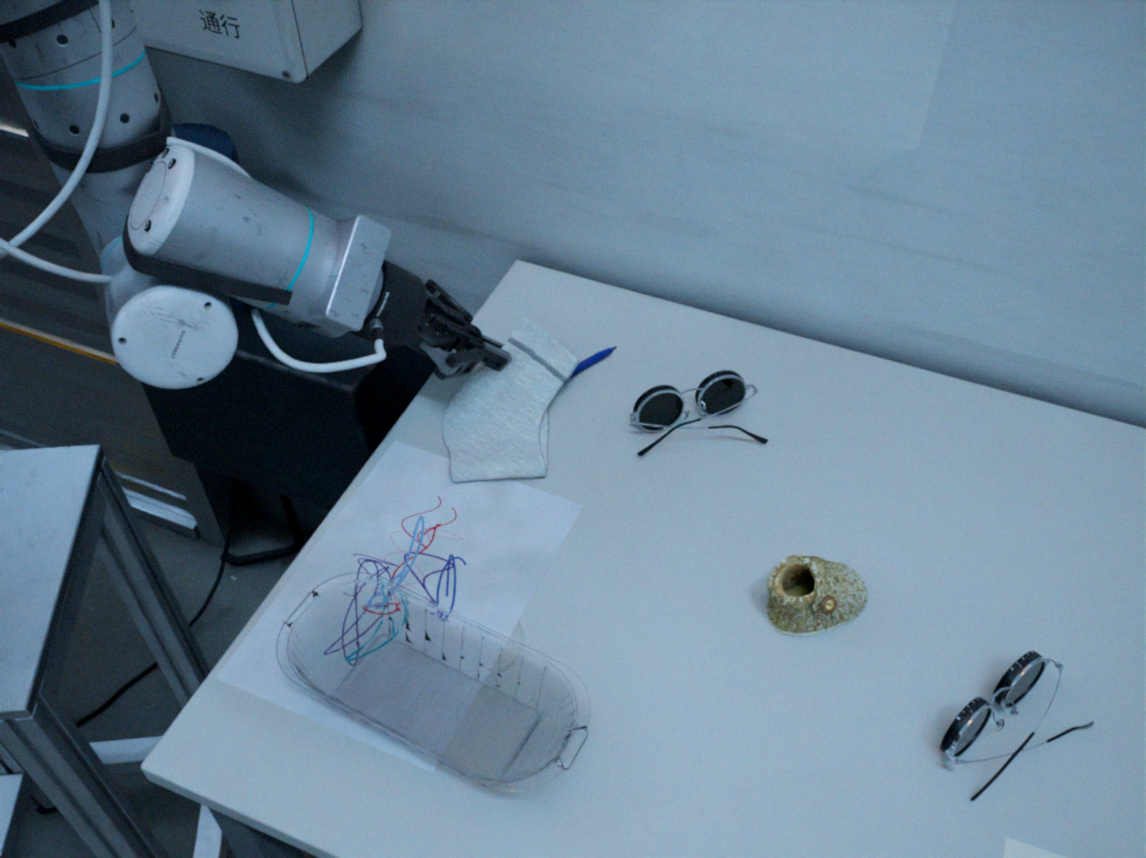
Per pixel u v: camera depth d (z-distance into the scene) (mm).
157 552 2018
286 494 1551
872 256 1124
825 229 1124
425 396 1162
